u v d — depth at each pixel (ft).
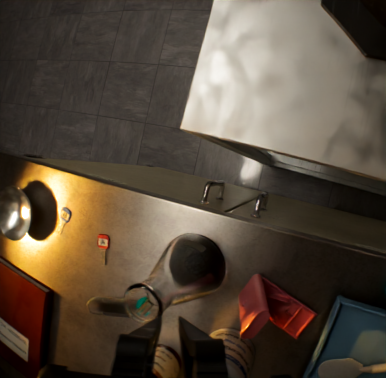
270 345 1.206
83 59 5.226
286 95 1.112
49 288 1.625
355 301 1.032
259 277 1.165
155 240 1.384
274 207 2.297
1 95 6.075
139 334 0.642
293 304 1.166
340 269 1.110
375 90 0.996
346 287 1.101
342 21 1.000
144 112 4.790
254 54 1.149
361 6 0.970
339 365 1.035
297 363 1.165
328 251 1.126
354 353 1.025
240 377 0.983
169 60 4.628
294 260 1.173
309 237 1.160
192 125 1.245
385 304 1.045
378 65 0.988
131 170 2.851
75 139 5.290
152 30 4.727
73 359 1.595
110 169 2.523
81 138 5.240
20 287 1.646
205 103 1.224
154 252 1.387
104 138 5.064
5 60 6.051
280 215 1.908
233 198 2.319
